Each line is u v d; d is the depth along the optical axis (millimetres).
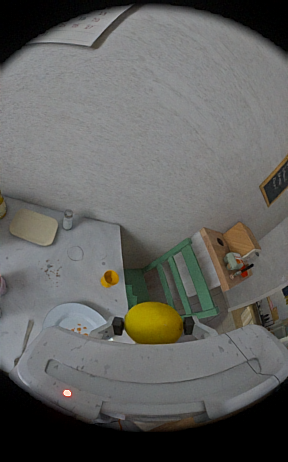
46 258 310
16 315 140
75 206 454
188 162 405
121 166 376
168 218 626
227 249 767
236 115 268
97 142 299
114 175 396
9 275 192
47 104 164
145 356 55
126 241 718
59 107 186
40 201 387
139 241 743
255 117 262
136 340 91
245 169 456
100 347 59
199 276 501
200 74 174
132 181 429
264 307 1921
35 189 342
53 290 266
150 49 115
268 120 259
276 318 1357
